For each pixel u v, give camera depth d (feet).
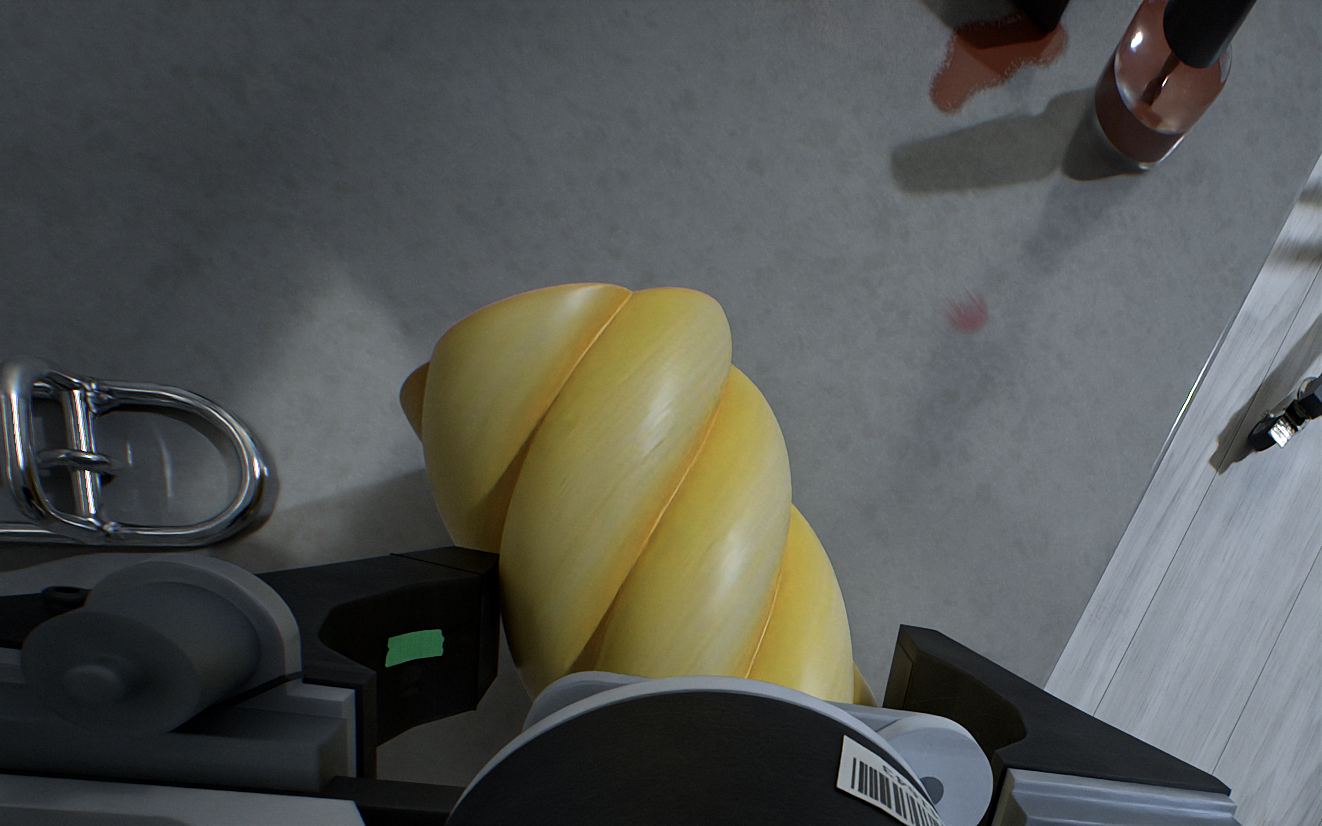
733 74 0.718
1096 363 0.831
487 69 0.663
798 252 0.740
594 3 0.684
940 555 0.791
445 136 0.656
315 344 0.636
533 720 0.282
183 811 0.265
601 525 0.496
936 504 0.788
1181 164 0.852
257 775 0.287
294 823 0.273
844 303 0.754
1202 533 3.668
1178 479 3.622
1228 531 3.708
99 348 0.599
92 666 0.243
